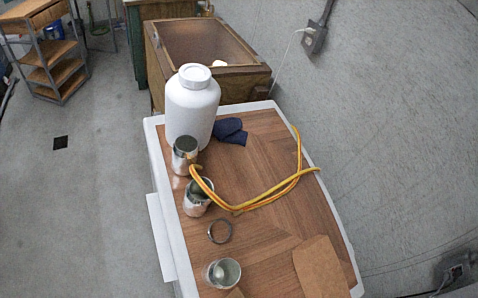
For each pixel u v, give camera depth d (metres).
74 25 1.644
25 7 1.273
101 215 1.385
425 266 0.240
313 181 0.574
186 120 0.505
